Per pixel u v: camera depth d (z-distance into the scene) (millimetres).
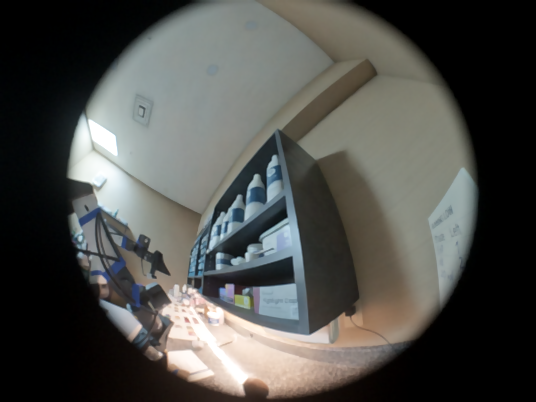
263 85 1097
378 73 439
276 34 579
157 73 612
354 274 312
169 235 1945
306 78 1019
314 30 430
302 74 983
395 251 239
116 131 880
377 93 459
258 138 1392
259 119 1422
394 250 244
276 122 1157
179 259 1829
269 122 1373
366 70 472
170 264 1623
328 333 156
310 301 156
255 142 1410
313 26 381
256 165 755
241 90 1120
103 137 776
